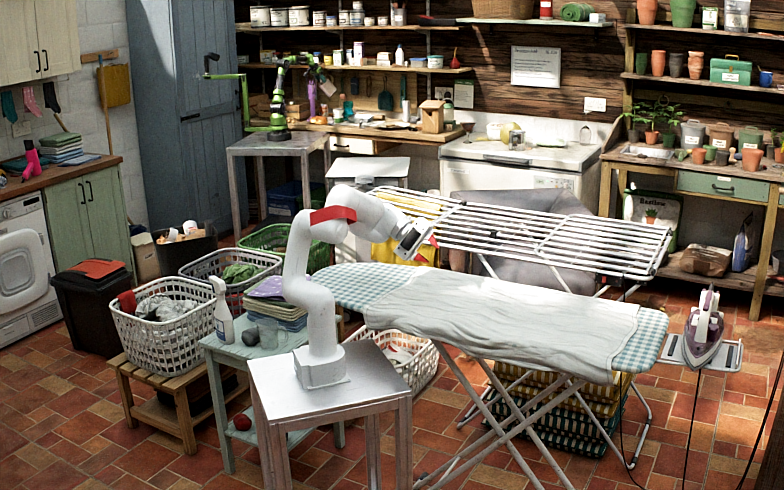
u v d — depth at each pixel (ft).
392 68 16.116
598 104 14.778
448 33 16.006
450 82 16.404
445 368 11.494
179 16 15.098
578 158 13.547
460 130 15.807
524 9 14.095
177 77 15.393
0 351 12.074
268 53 18.291
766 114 13.039
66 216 13.029
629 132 14.056
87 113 15.203
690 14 12.700
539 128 15.681
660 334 6.074
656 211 14.124
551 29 14.774
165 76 15.533
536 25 14.911
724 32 12.376
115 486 8.592
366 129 16.120
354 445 9.540
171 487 8.628
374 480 7.790
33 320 12.718
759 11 12.594
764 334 12.043
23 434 9.604
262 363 6.809
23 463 8.932
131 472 8.892
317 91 18.294
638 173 14.857
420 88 16.848
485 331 6.211
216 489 8.619
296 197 17.951
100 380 11.186
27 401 10.480
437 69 15.608
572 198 12.297
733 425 9.476
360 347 7.093
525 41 15.159
